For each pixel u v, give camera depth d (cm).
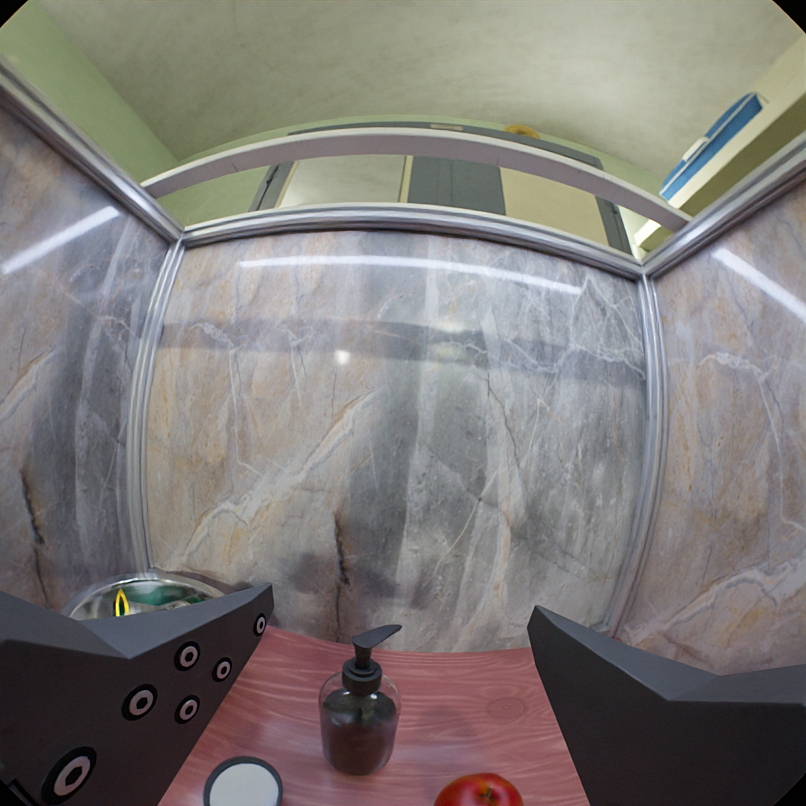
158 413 37.5
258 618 6.5
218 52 59.1
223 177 120.9
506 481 35.5
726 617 13.6
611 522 34.4
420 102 106.9
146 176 108.5
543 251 38.0
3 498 12.0
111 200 21.5
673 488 29.2
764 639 8.6
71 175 14.1
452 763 13.5
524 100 92.0
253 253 39.2
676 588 22.6
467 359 36.9
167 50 48.7
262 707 18.0
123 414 33.8
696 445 25.9
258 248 39.2
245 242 39.4
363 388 36.9
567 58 59.1
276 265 38.8
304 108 109.2
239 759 9.9
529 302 37.3
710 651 13.4
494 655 31.9
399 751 15.1
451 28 58.0
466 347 37.0
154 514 36.2
